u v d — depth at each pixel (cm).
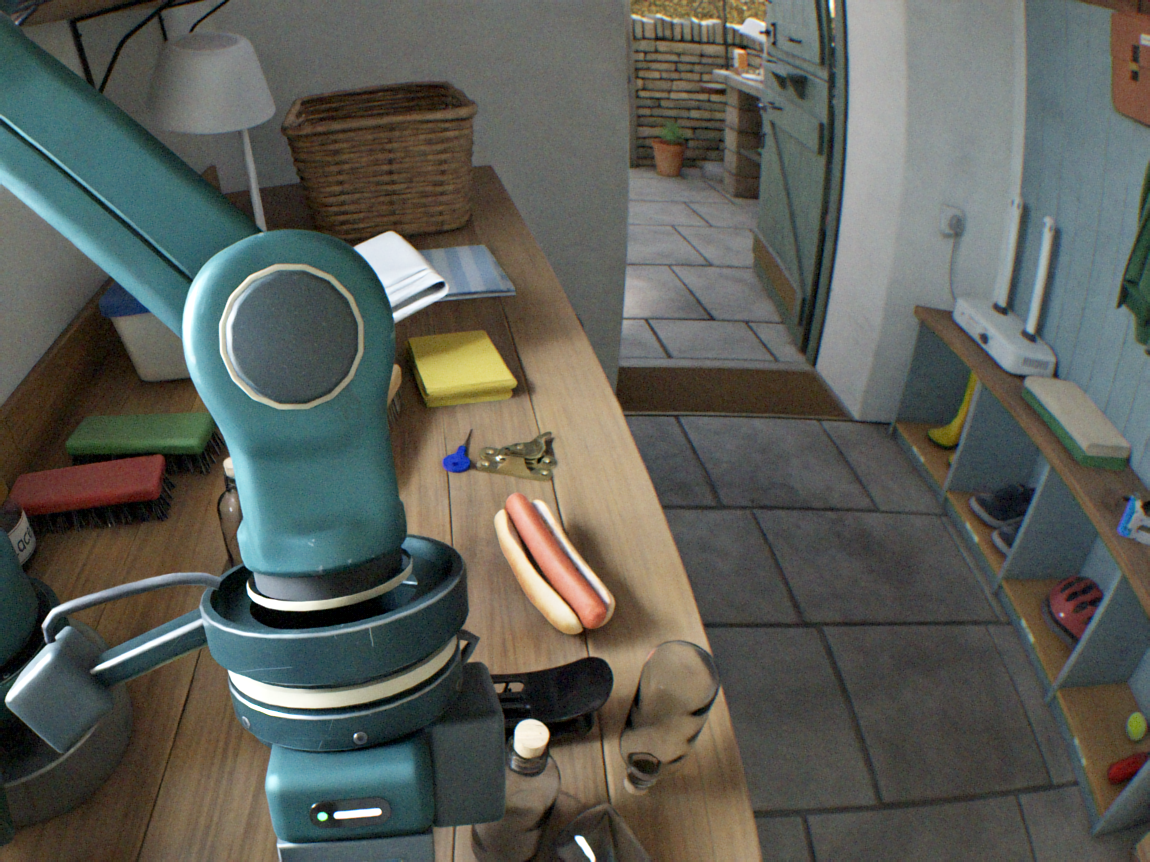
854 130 132.2
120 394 86.1
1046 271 80.7
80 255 93.2
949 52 81.5
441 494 57.8
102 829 43.3
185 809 42.9
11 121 17.4
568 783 36.8
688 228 302.2
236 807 42.1
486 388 64.8
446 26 144.7
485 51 145.9
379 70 158.1
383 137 94.6
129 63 107.9
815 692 117.5
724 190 339.9
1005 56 68.1
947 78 87.2
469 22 142.1
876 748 103.1
